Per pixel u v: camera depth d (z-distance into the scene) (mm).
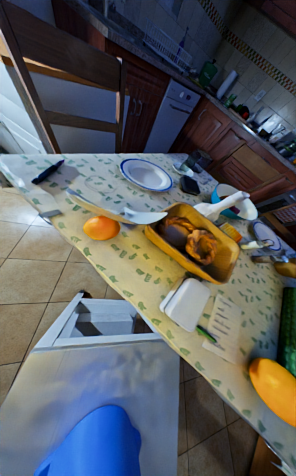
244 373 222
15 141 703
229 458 667
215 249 300
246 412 195
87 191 273
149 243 273
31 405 200
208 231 321
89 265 838
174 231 312
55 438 195
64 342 265
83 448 182
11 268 678
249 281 346
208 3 995
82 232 226
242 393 206
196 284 217
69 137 631
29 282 680
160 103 1120
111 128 571
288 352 260
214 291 282
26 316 617
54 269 752
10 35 281
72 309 449
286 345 271
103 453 176
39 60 330
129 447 196
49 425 198
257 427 193
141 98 997
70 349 246
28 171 240
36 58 325
